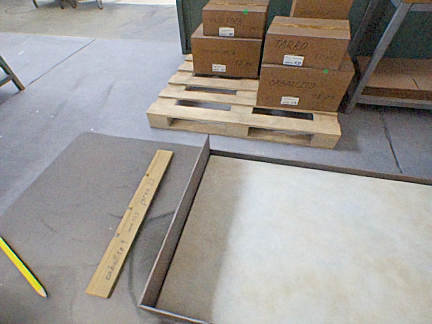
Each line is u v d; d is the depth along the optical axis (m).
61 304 0.336
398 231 0.365
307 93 1.560
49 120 1.904
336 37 1.283
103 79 2.321
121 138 0.568
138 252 0.383
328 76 1.445
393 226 0.370
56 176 0.495
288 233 0.368
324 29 1.366
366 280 0.320
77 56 2.698
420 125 1.728
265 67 1.476
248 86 1.890
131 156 0.527
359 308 0.299
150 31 3.149
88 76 2.373
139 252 0.382
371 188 0.419
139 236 0.401
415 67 1.832
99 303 0.335
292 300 0.307
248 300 0.308
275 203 0.405
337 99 1.553
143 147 0.545
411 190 0.414
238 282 0.323
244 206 0.403
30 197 0.461
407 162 1.496
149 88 2.179
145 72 2.388
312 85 1.510
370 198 0.405
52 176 0.495
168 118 1.734
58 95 2.152
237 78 2.251
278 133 1.683
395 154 1.552
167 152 0.520
